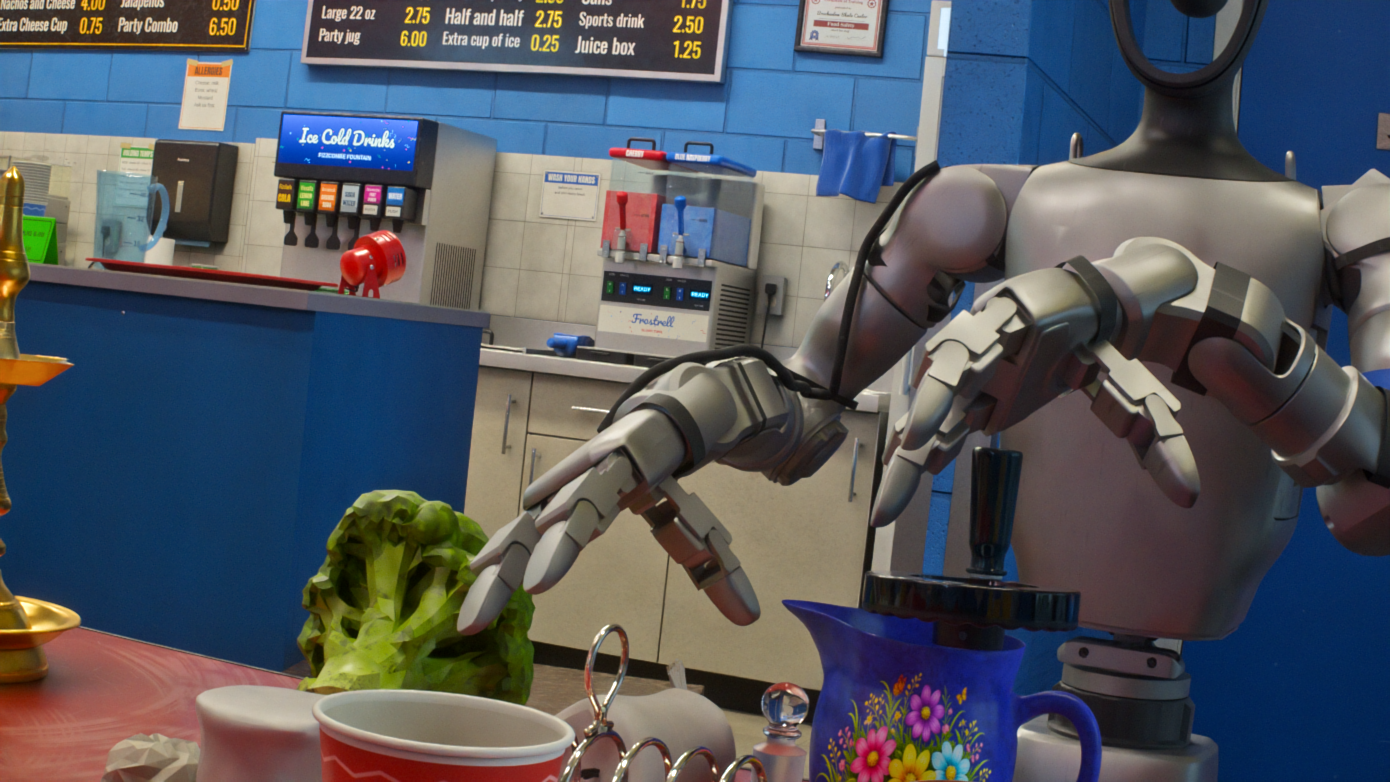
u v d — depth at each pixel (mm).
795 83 5828
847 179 5618
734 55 5901
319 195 5826
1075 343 938
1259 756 3570
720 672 5230
